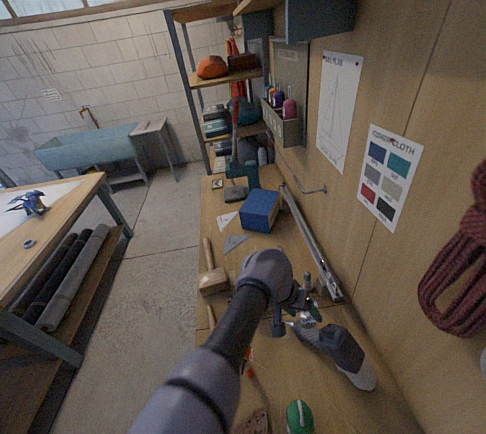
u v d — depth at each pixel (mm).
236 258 1007
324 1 464
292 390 616
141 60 2967
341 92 587
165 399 200
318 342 616
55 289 1762
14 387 1331
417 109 372
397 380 586
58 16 2680
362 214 596
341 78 576
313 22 481
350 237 688
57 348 1408
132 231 2652
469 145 305
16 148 3478
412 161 399
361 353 558
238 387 231
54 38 2766
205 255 1014
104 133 3386
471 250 269
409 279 464
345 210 689
